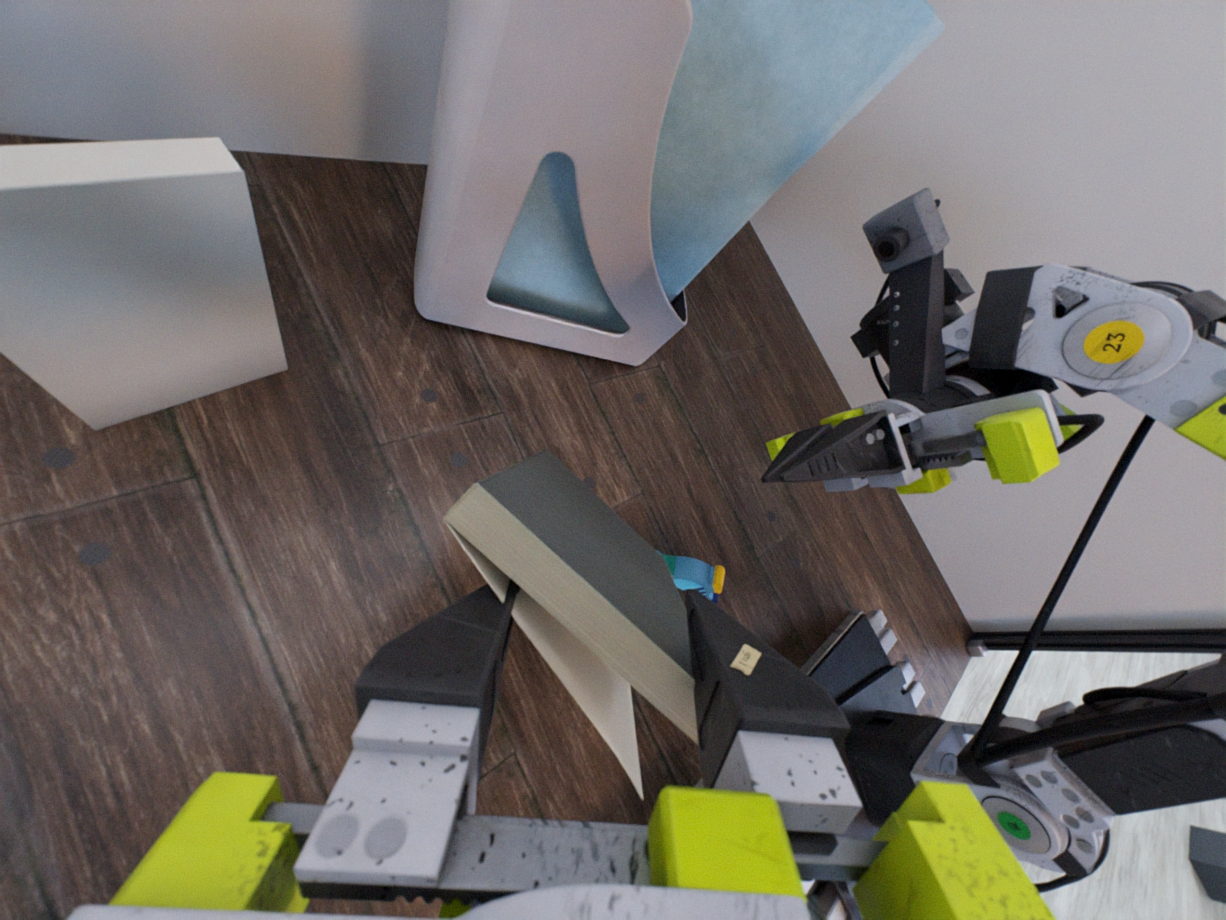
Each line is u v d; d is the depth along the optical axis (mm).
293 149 387
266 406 322
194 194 190
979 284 554
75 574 251
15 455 254
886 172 589
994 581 646
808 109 292
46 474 257
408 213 430
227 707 264
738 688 109
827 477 237
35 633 237
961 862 85
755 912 69
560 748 346
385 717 92
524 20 201
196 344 262
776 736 102
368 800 82
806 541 565
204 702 260
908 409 260
